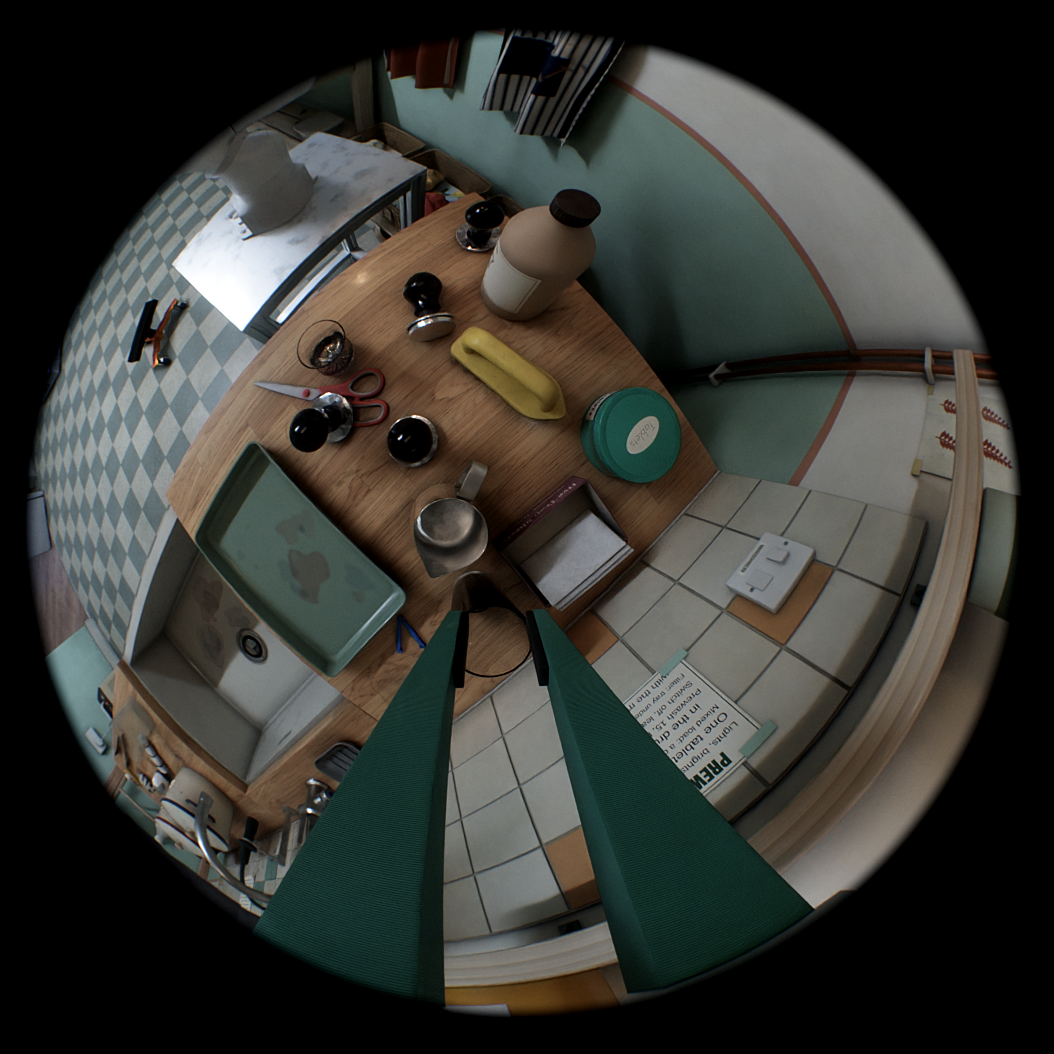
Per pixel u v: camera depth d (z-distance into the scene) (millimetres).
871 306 318
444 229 414
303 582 469
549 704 465
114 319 651
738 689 292
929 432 228
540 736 425
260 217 317
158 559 423
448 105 473
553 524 534
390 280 418
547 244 272
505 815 340
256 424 415
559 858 249
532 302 389
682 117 254
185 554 557
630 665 425
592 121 390
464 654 85
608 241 813
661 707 342
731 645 338
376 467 470
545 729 431
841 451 385
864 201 141
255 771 547
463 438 489
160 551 423
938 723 80
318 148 319
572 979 57
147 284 705
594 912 171
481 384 479
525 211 271
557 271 303
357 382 441
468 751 483
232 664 707
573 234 259
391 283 420
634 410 467
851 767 54
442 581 519
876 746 51
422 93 418
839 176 140
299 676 758
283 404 420
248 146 130
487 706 547
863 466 333
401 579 505
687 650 383
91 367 652
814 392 519
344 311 413
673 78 154
